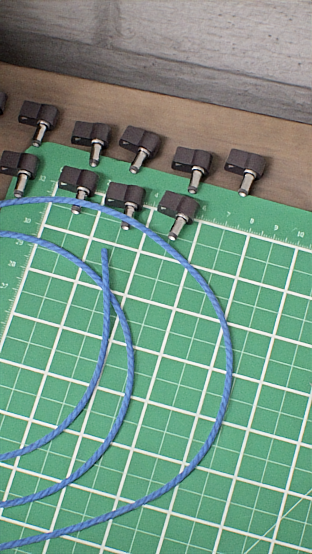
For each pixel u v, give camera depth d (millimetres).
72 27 828
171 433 746
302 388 759
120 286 777
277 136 821
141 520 727
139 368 759
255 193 806
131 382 752
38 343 762
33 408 747
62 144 812
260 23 790
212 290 778
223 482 737
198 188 802
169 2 789
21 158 793
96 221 791
